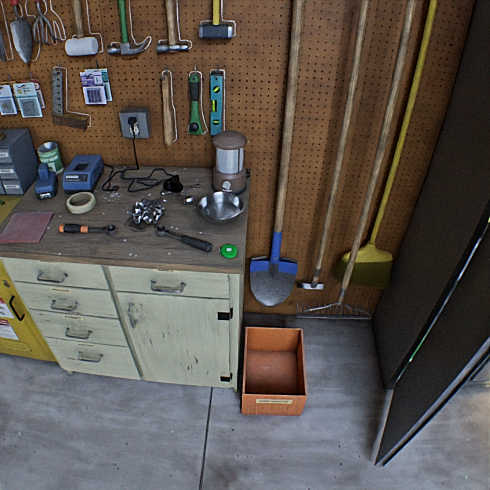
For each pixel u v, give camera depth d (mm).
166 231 1171
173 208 1288
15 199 1383
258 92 1285
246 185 1407
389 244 1711
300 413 1623
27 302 1309
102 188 1364
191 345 1409
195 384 1618
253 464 1470
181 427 1585
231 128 1382
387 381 1708
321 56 1186
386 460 1329
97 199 1320
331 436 1567
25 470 1362
